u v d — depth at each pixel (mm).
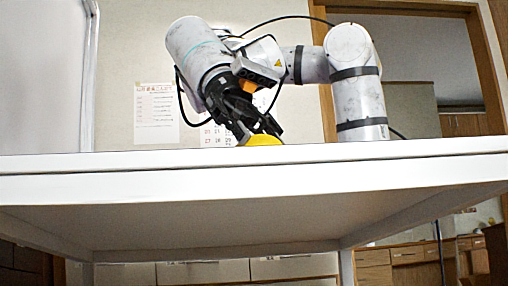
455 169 658
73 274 1812
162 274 1851
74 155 607
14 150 1062
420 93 4923
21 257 1516
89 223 1026
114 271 1834
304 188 632
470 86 5162
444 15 2885
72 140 1618
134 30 2518
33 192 598
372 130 1180
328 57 1248
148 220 1020
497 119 2640
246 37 2569
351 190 637
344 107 1217
